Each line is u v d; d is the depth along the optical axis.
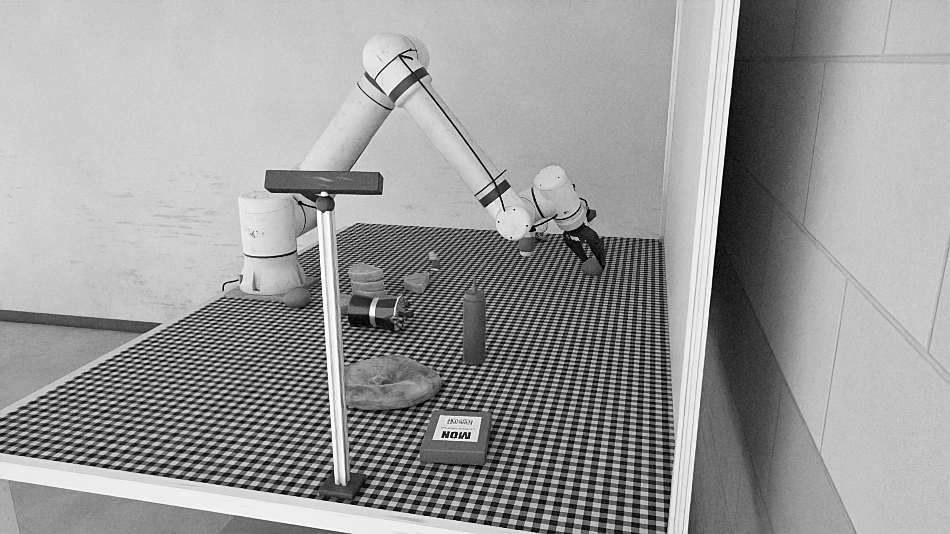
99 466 1.237
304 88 3.603
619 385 1.538
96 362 1.668
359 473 1.191
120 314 4.252
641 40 3.194
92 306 4.280
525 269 2.389
